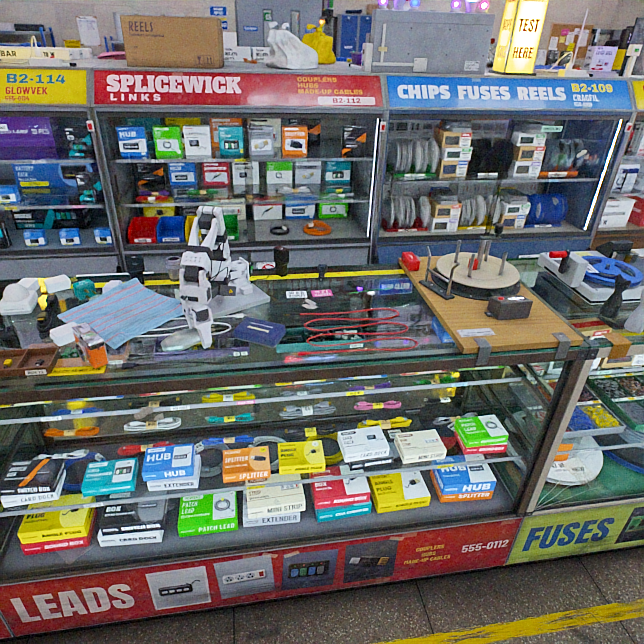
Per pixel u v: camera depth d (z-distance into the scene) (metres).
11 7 7.681
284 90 2.159
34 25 7.502
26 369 0.964
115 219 2.276
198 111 2.095
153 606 1.384
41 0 7.696
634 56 2.459
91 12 7.879
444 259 1.396
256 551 1.330
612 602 1.555
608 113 2.396
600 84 2.410
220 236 1.117
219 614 1.487
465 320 1.173
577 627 1.486
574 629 1.480
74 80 2.029
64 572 1.252
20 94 1.987
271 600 1.521
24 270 2.316
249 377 1.014
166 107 2.066
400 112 2.233
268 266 2.536
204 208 1.077
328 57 2.662
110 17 7.953
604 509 1.501
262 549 1.330
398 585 1.582
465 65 2.341
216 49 2.153
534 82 2.356
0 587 1.234
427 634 1.456
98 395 0.976
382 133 2.268
